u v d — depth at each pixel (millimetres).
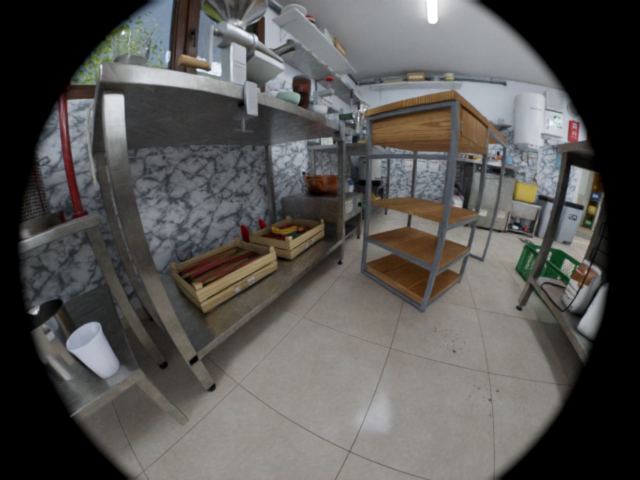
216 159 1066
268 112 550
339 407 490
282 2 955
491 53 1154
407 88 2328
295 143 1699
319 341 753
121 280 698
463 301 897
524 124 1439
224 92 362
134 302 765
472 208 2075
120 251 637
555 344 478
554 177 1606
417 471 280
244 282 754
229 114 514
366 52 1787
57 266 426
